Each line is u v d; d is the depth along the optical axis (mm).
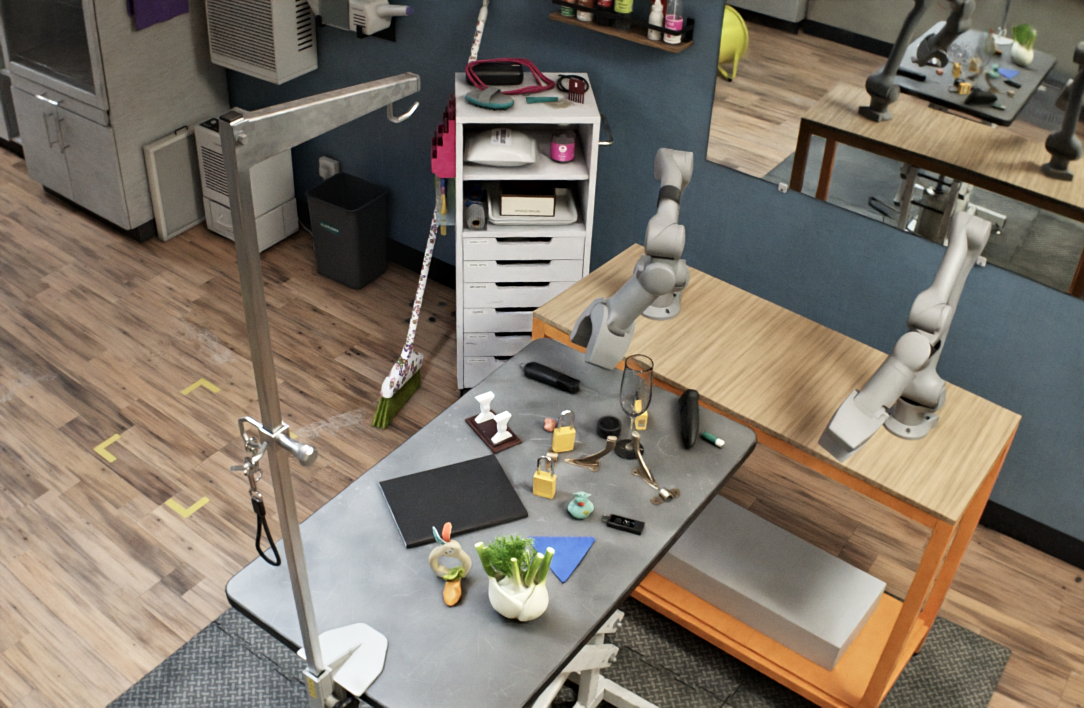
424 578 1799
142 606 2781
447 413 2152
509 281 3271
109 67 3801
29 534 2960
